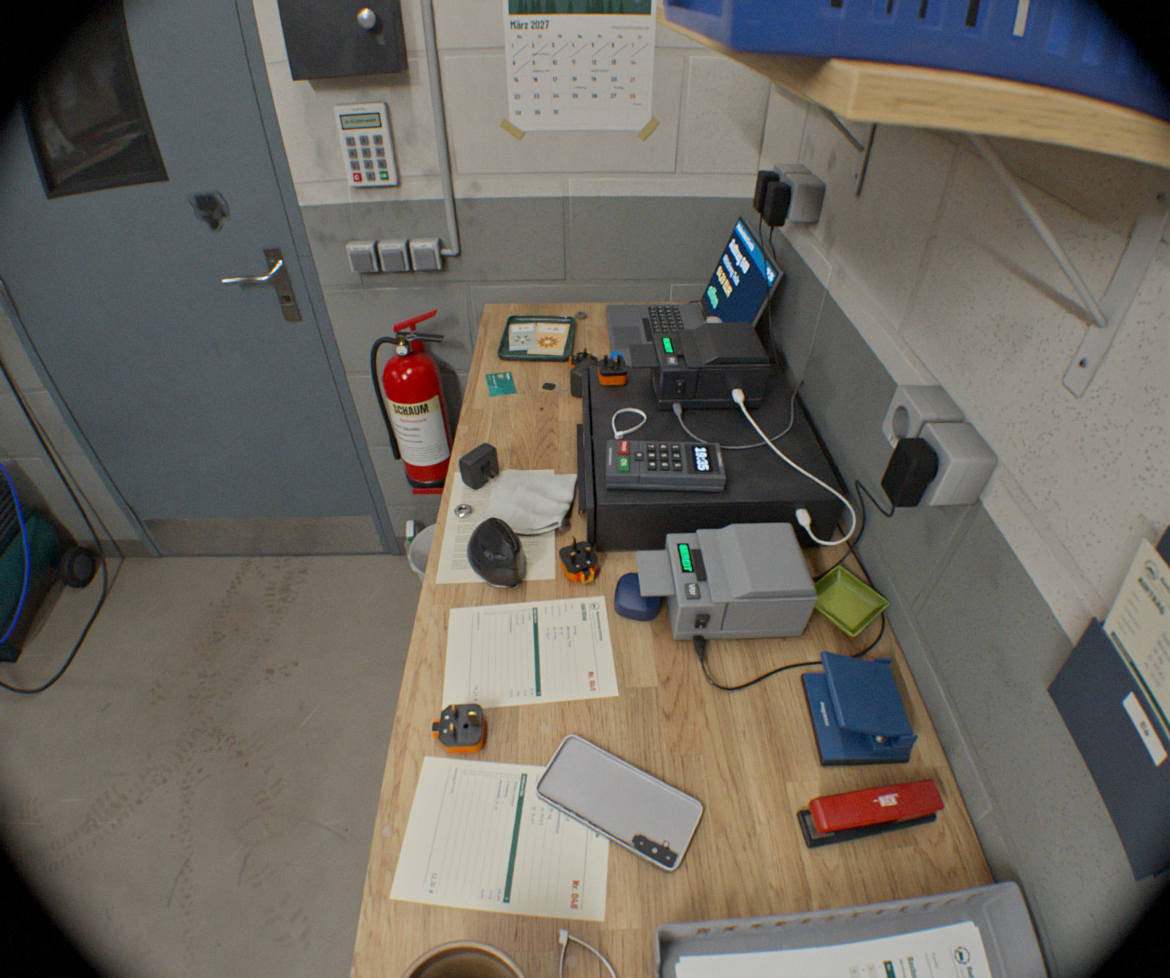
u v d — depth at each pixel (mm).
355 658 1816
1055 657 496
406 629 1898
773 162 1211
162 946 1198
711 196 1350
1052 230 483
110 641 1823
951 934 513
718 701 711
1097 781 410
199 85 1131
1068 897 448
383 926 530
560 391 1200
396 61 1078
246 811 1462
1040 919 480
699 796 629
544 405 1163
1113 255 418
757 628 758
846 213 894
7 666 1720
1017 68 255
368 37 1046
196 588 1998
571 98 1203
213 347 1550
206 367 1589
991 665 586
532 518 928
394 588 2018
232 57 1103
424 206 1340
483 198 1335
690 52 1152
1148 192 375
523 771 648
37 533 1813
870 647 762
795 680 732
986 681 594
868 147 799
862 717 624
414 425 1541
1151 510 397
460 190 1320
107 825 1396
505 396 1185
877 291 813
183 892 1299
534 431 1101
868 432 856
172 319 1487
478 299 1497
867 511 864
